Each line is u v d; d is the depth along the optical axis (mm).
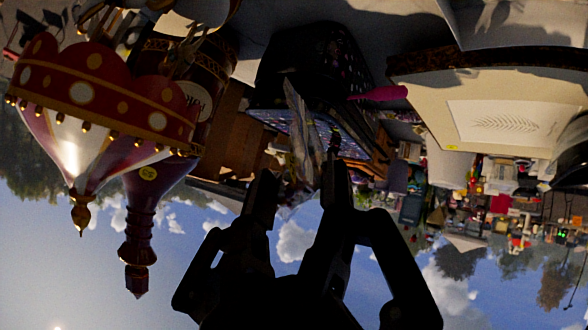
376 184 620
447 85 145
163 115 72
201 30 135
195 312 87
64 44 1307
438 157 348
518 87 90
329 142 282
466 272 23637
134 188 202
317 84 175
